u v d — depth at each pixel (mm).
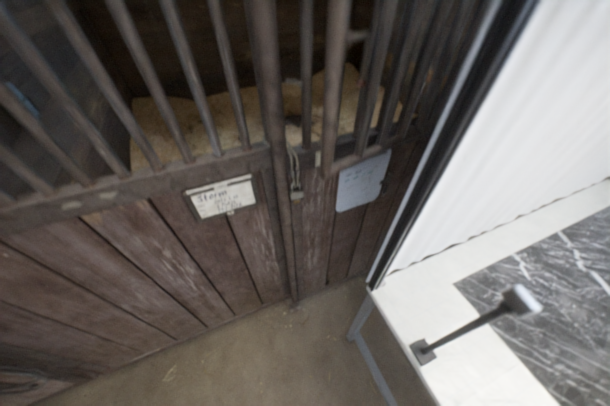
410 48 470
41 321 839
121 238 726
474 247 981
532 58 367
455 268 917
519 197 874
